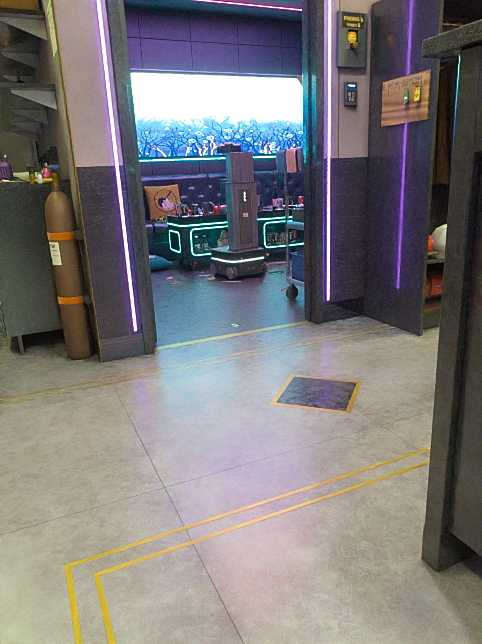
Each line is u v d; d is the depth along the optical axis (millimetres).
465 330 967
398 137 2625
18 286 2613
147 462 1623
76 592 1120
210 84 6008
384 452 1618
